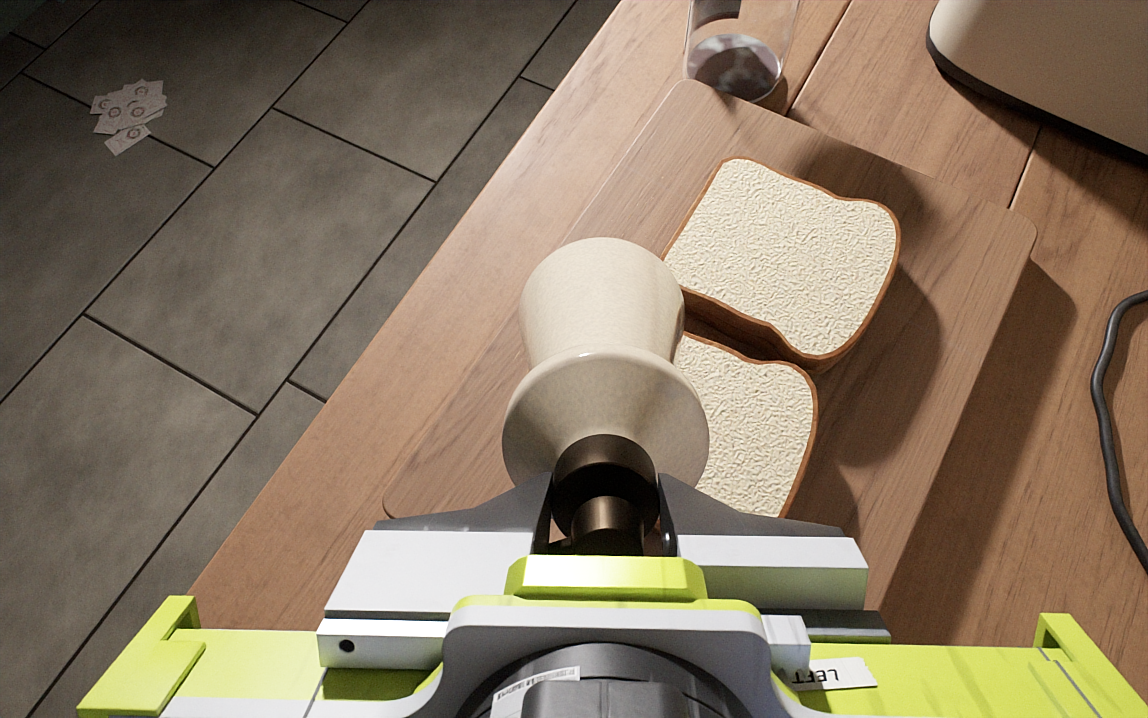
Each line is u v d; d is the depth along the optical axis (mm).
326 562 423
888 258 433
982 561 410
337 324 1525
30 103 1808
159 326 1539
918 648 154
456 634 131
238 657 155
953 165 520
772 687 131
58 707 1244
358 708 142
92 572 1335
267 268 1587
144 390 1480
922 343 439
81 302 1569
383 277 1567
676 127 512
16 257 1623
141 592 1317
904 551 391
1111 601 399
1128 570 405
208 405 1461
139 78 1829
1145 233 492
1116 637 391
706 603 135
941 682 145
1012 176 514
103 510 1381
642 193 491
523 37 1838
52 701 1248
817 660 151
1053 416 442
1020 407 445
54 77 1842
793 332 416
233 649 157
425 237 1605
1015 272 456
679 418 246
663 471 246
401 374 470
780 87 555
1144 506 419
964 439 439
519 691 123
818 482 407
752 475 383
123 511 1379
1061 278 480
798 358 413
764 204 452
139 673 149
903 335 441
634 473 223
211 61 1844
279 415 1446
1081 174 513
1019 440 437
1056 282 479
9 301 1577
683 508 196
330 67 1821
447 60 1815
